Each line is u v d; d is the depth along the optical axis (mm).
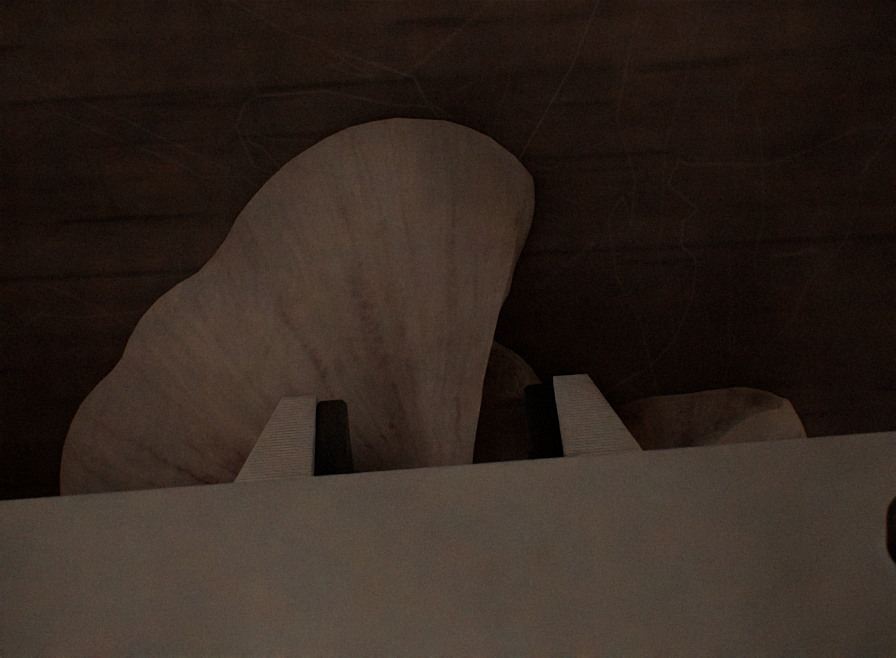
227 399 167
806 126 195
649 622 92
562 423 151
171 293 179
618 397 202
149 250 205
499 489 102
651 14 195
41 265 206
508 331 202
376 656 92
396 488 102
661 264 199
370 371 163
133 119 203
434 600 95
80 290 206
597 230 199
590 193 199
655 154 197
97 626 95
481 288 165
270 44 200
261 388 166
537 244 200
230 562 98
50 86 203
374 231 167
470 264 165
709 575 95
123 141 203
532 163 199
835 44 194
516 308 201
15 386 208
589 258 200
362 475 104
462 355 163
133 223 204
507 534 98
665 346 200
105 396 179
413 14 198
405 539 99
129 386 176
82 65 202
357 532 100
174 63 201
